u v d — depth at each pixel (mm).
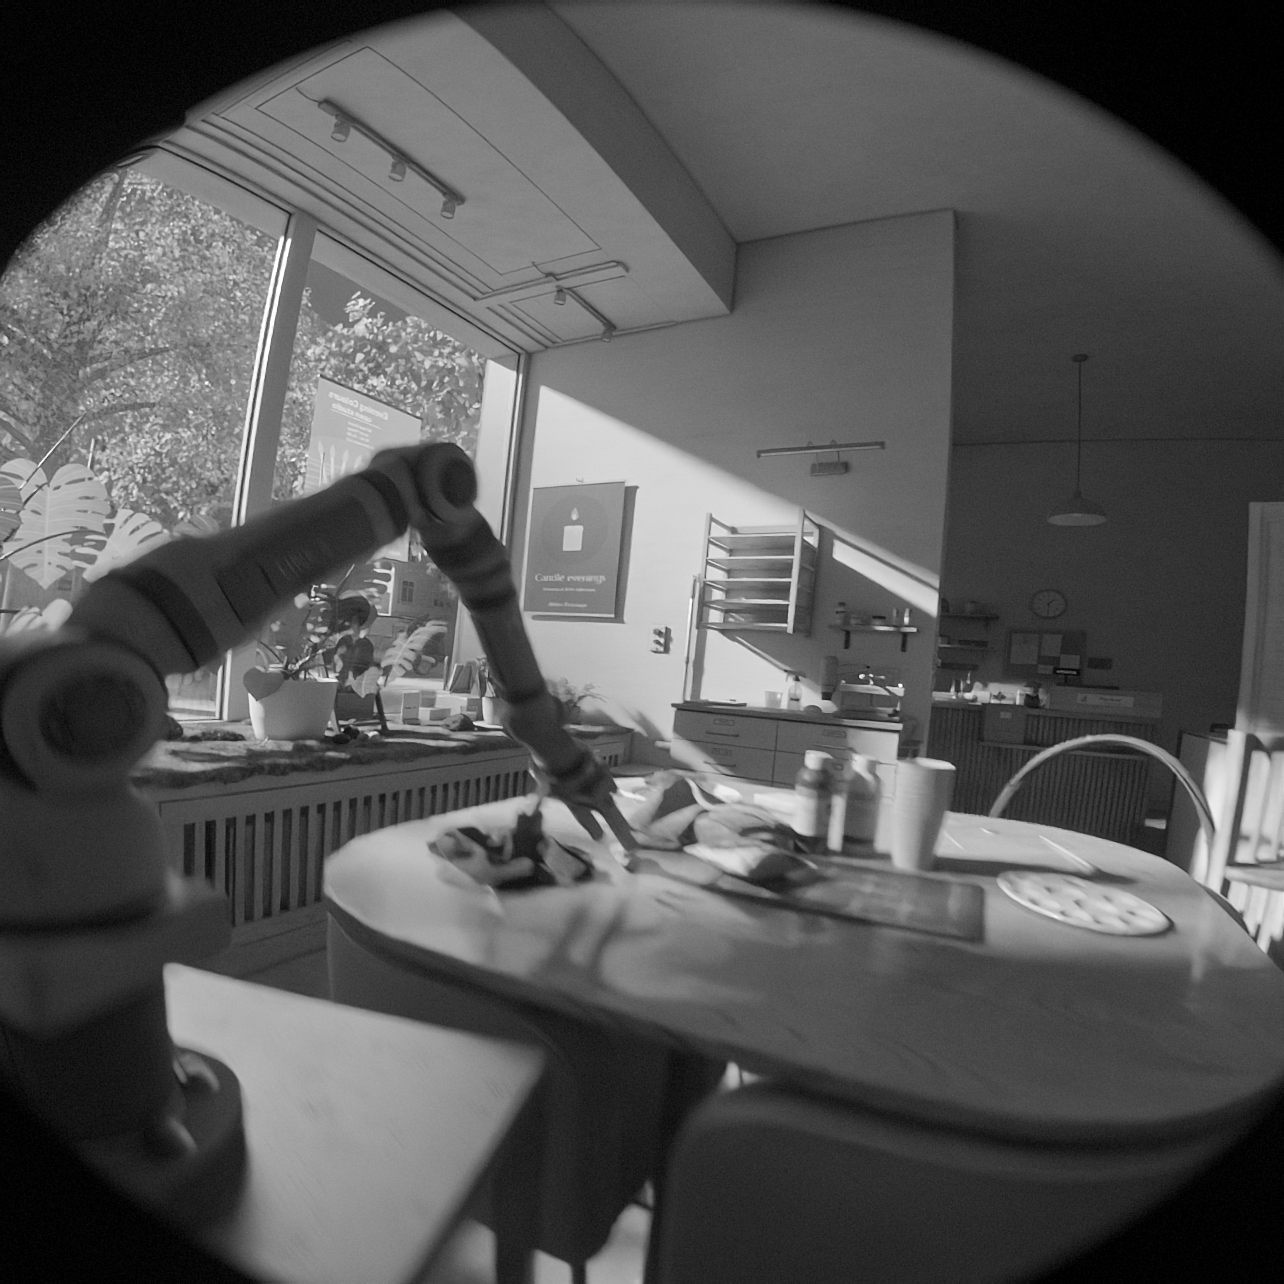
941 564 2902
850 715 2662
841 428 3071
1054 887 835
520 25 1726
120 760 288
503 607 582
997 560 5886
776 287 3217
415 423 3233
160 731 308
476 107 1951
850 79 2113
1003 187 2623
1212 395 4319
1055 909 744
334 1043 469
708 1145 438
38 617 1501
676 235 2743
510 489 3879
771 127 2440
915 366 2920
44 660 258
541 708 650
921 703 2898
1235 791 960
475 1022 556
